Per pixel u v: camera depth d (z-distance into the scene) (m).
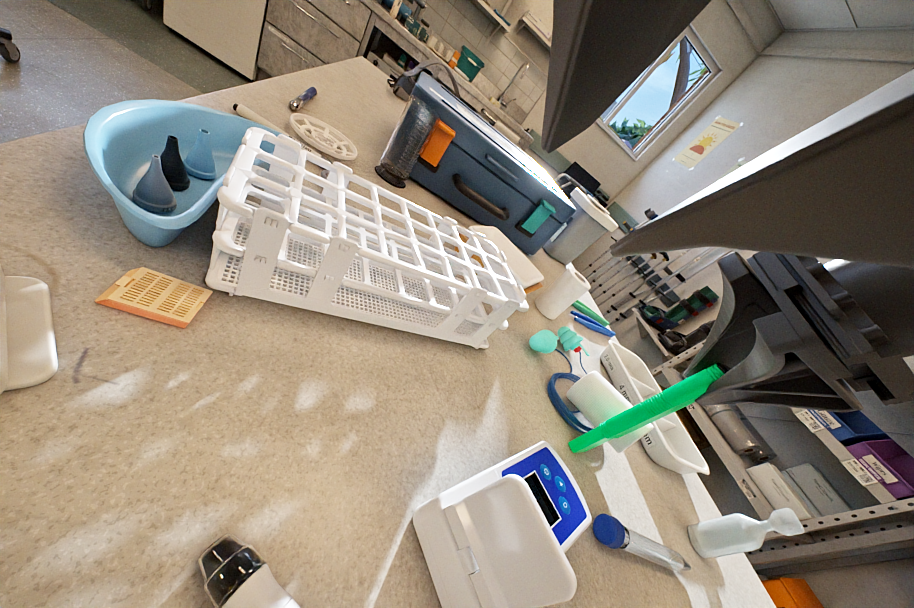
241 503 0.140
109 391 0.139
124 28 1.808
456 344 0.309
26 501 0.108
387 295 0.232
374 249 0.320
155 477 0.130
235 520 0.135
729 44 2.598
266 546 0.136
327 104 0.547
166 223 0.169
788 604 1.163
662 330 2.316
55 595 0.100
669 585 0.261
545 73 2.708
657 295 2.569
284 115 0.421
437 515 0.160
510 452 0.256
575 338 0.428
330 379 0.205
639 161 3.212
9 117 1.055
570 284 0.452
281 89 0.472
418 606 0.153
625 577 0.240
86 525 0.112
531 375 0.352
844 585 1.319
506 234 0.608
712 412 1.683
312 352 0.211
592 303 0.698
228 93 0.372
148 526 0.120
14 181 0.173
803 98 2.218
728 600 0.293
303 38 2.098
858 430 1.389
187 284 0.185
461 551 0.148
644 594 0.240
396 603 0.149
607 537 0.240
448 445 0.225
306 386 0.193
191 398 0.155
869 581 1.275
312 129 0.425
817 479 1.413
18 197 0.169
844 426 1.243
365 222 0.222
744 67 2.704
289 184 0.252
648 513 0.310
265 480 0.150
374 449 0.192
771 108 2.383
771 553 1.204
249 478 0.147
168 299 0.173
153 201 0.203
